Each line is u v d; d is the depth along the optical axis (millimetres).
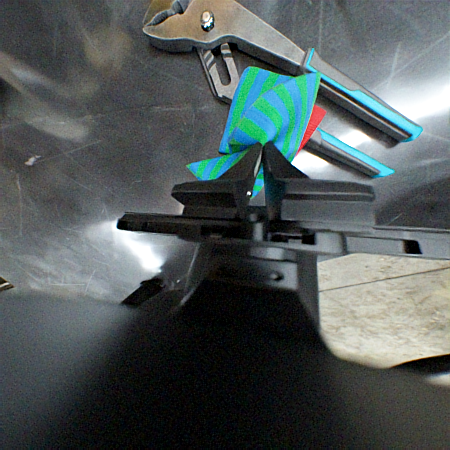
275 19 114
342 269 1018
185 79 140
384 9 102
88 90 161
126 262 268
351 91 111
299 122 100
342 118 130
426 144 126
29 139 201
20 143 207
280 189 55
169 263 248
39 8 140
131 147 178
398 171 138
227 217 64
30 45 154
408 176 138
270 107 85
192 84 141
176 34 118
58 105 174
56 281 347
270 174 74
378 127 123
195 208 69
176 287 270
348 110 124
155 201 203
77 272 313
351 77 119
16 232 297
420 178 136
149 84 148
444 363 65
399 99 118
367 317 1145
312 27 112
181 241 223
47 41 149
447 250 52
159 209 207
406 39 106
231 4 106
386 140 130
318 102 129
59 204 241
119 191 208
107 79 153
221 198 56
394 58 110
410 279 953
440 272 898
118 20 132
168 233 76
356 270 1001
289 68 118
